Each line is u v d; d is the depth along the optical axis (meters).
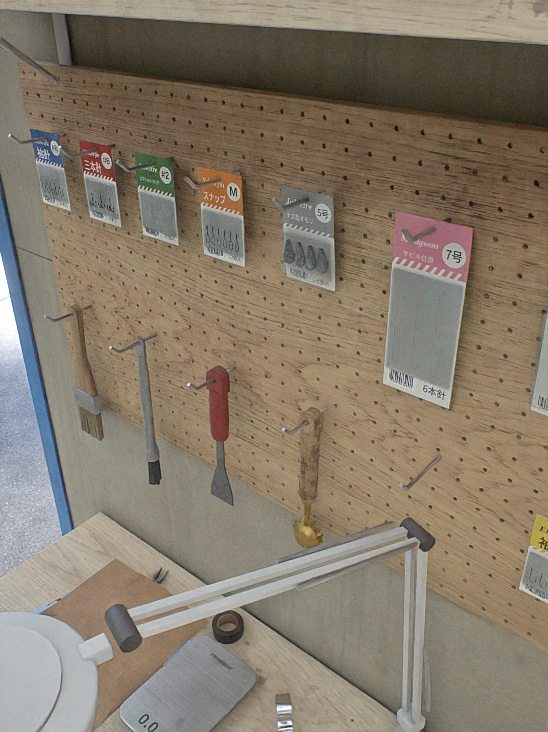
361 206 0.647
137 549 1.236
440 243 0.578
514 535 0.685
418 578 0.722
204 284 0.836
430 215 0.605
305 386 0.793
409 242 0.553
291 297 0.752
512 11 0.296
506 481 0.665
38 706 0.473
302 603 1.016
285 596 1.038
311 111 0.641
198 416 0.955
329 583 0.954
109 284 0.967
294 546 0.972
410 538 0.685
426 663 0.791
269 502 0.969
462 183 0.575
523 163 0.536
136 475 1.187
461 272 0.576
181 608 1.120
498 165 0.549
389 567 0.861
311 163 0.665
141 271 0.907
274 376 0.821
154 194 0.786
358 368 0.730
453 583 0.766
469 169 0.566
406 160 0.599
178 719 0.942
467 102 0.570
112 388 1.075
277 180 0.700
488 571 0.726
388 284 0.663
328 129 0.637
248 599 0.578
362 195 0.642
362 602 0.923
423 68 0.582
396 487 0.764
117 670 1.024
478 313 0.613
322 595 0.976
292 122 0.660
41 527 2.349
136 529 1.268
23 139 1.004
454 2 0.310
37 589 1.161
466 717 0.880
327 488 0.839
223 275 0.808
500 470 0.665
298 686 1.002
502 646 0.790
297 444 0.843
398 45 0.588
